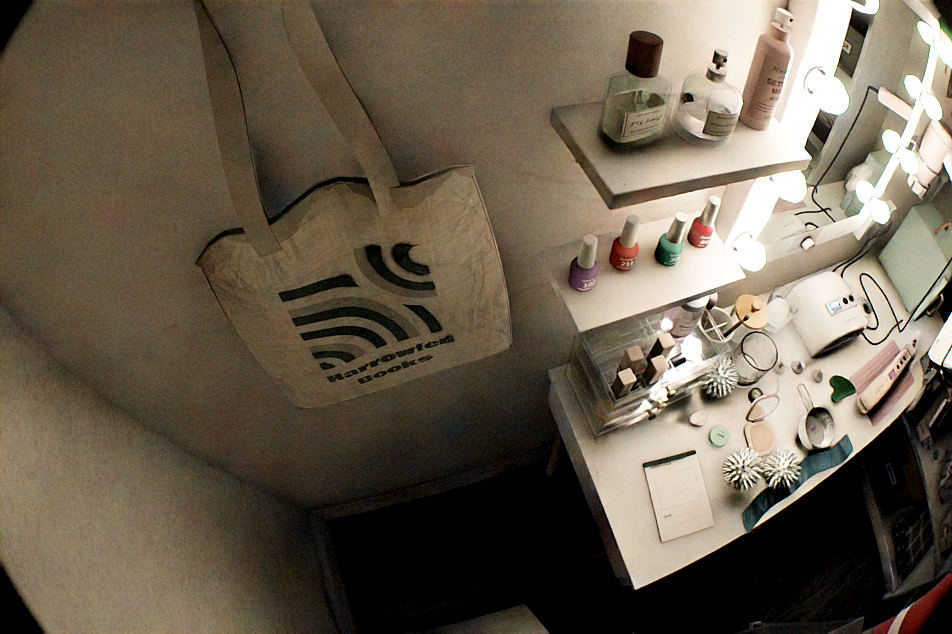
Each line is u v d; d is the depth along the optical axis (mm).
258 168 366
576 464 896
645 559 682
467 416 994
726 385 784
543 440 1359
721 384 784
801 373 838
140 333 469
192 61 262
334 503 1318
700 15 350
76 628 235
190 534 649
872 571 1097
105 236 345
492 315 612
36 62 168
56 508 333
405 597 1288
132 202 333
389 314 531
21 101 183
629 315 532
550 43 352
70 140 250
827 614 1059
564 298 549
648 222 610
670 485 741
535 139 440
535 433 1267
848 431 754
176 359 534
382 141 354
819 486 1355
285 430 799
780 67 326
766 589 1185
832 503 1308
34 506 286
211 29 219
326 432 855
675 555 679
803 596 1133
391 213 406
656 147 377
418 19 304
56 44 173
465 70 355
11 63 139
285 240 388
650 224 605
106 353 471
